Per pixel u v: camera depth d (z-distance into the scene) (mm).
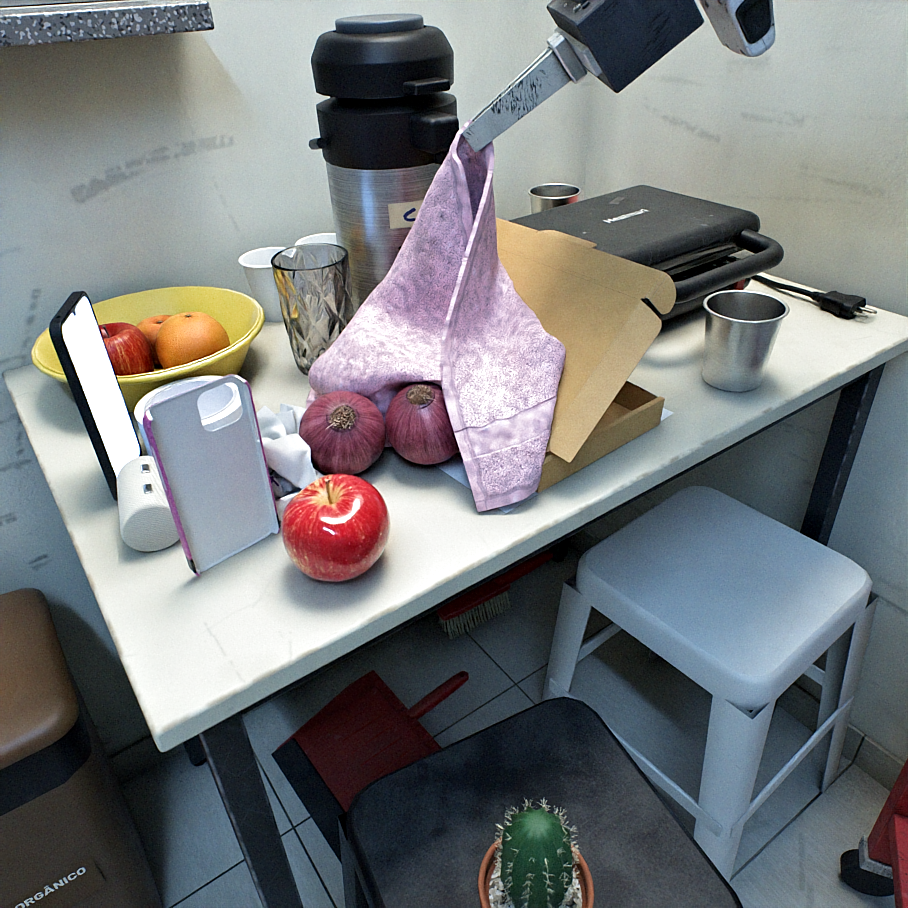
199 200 905
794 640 863
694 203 918
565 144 1195
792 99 919
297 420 654
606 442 657
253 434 543
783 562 970
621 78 528
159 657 496
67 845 867
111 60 792
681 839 679
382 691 1351
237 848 1143
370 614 520
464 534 586
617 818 698
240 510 565
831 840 1117
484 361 636
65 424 754
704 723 1288
